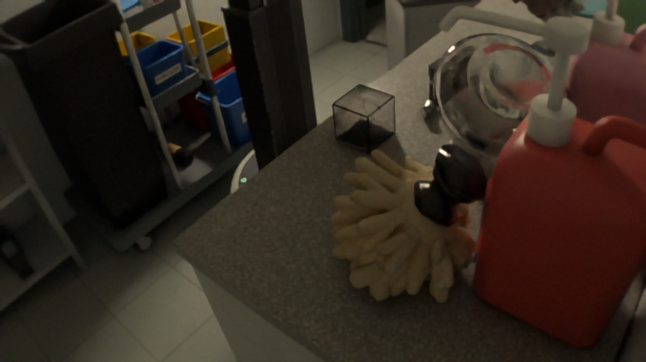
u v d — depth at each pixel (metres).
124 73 1.584
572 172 0.429
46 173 1.958
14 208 1.883
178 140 2.259
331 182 0.805
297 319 0.618
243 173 1.846
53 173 1.987
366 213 0.601
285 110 1.623
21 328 1.692
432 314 0.601
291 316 0.622
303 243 0.713
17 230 1.914
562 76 0.422
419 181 0.589
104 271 1.888
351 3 2.953
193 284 1.805
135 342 1.628
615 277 0.434
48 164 1.952
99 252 1.970
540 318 0.542
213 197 2.157
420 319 0.598
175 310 1.721
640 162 0.427
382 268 0.562
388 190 0.585
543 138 0.456
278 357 0.739
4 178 1.599
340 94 2.678
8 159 1.688
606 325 0.497
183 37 1.940
